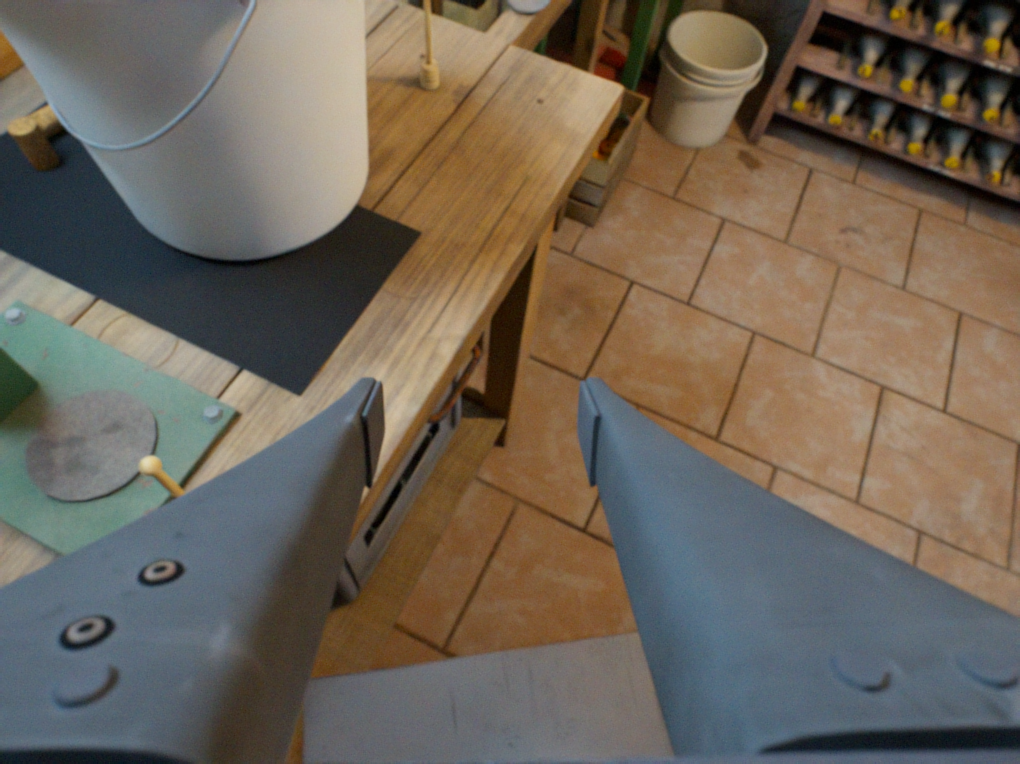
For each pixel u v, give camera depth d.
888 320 1.738
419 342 0.586
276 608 0.072
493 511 1.403
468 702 0.511
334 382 0.560
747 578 0.073
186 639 0.063
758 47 1.865
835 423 1.572
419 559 1.202
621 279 1.735
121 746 0.052
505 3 1.921
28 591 0.069
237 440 0.528
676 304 1.709
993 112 1.662
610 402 0.124
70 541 0.473
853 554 0.077
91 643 0.062
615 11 2.232
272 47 0.435
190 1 0.384
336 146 0.551
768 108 1.927
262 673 0.065
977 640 0.064
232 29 0.410
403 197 0.668
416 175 0.685
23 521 0.477
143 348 0.562
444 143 0.711
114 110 0.447
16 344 0.546
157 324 0.571
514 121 0.736
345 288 0.605
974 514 1.485
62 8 0.380
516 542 1.374
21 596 0.068
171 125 0.421
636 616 0.091
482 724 0.504
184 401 0.533
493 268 0.633
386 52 0.778
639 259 1.774
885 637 0.064
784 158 2.023
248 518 0.083
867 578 0.073
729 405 1.581
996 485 1.524
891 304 1.765
